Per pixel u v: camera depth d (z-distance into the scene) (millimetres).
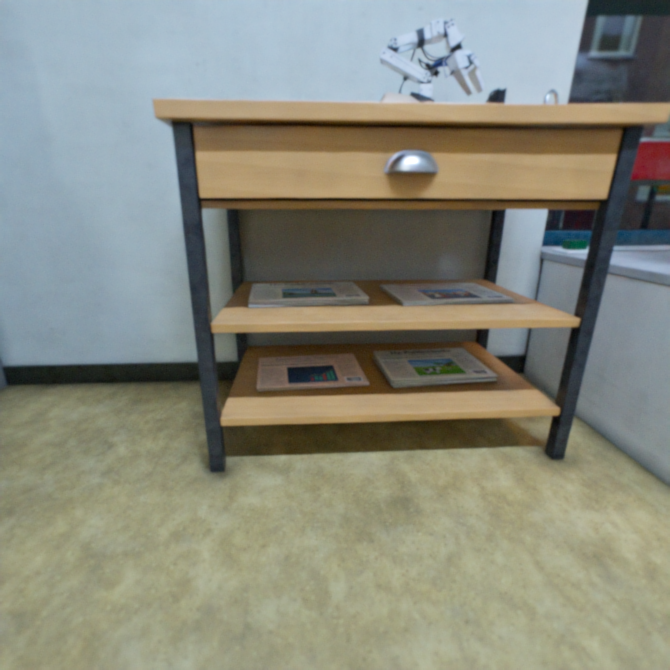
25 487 868
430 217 1266
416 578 654
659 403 892
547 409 919
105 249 1241
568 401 909
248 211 1229
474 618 591
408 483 881
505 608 606
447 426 1109
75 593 631
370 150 715
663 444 885
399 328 833
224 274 1288
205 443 1029
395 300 1007
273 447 1013
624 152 737
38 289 1270
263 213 1233
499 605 611
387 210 1251
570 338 885
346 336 1382
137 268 1266
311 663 533
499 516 785
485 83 1149
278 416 887
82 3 1038
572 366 880
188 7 1052
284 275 1300
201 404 1232
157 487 867
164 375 1383
